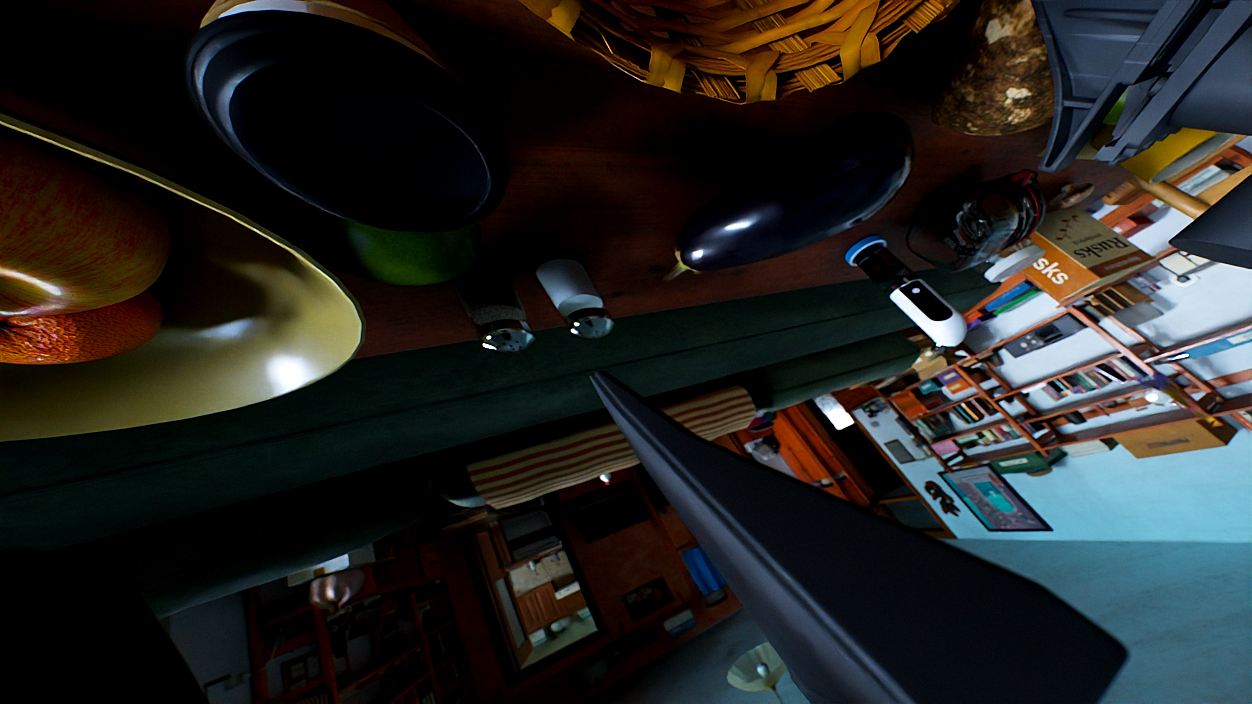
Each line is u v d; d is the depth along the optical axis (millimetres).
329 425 344
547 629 6367
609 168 236
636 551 4653
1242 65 170
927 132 320
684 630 4145
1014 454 2773
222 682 1915
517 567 6721
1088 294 2006
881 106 274
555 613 6265
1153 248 2025
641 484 4830
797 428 5334
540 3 95
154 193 151
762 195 248
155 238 145
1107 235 600
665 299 407
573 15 100
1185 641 1710
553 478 538
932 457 3838
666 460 54
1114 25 179
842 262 492
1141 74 174
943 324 409
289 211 153
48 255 119
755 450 5538
